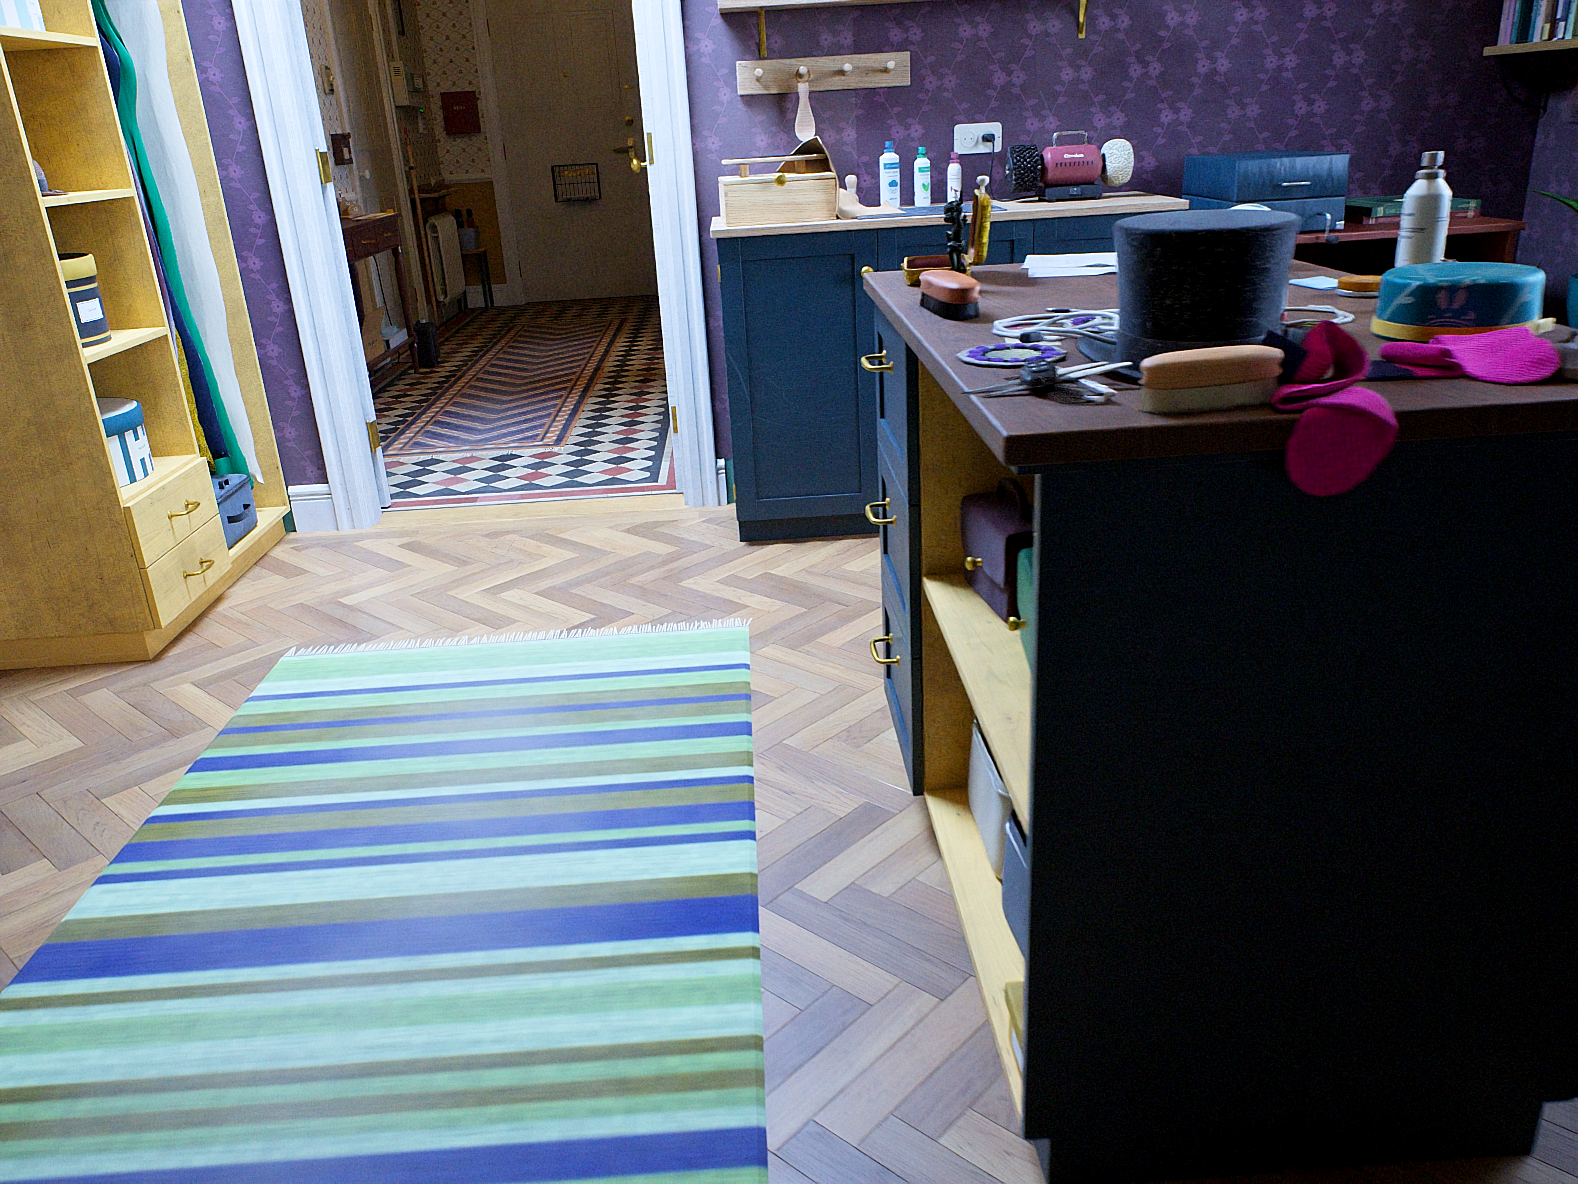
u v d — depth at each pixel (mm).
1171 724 1174
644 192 8620
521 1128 1520
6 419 2773
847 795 2229
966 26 3474
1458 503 1101
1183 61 3531
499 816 2218
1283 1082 1347
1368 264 3760
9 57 2895
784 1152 1469
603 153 8514
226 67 3438
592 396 5680
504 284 8806
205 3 3377
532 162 8517
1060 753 1181
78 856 2181
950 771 2030
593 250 8745
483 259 8743
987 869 1821
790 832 2124
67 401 2764
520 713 2607
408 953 1860
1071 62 3520
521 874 2041
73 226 3040
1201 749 1186
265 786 2371
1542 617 1147
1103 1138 1372
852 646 2851
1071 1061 1324
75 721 2705
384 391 6072
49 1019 1764
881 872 1997
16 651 2987
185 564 3117
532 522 3896
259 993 1792
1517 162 3673
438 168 8440
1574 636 1156
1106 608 1126
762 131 3556
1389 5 3498
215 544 3297
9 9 2640
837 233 3237
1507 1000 1316
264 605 3325
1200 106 3578
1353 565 1120
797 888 1969
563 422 5184
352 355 3934
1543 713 1186
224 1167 1489
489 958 1838
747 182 3214
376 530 3909
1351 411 1046
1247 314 1180
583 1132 1509
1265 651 1149
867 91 3527
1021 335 1380
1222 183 3252
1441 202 1450
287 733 2580
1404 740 1191
